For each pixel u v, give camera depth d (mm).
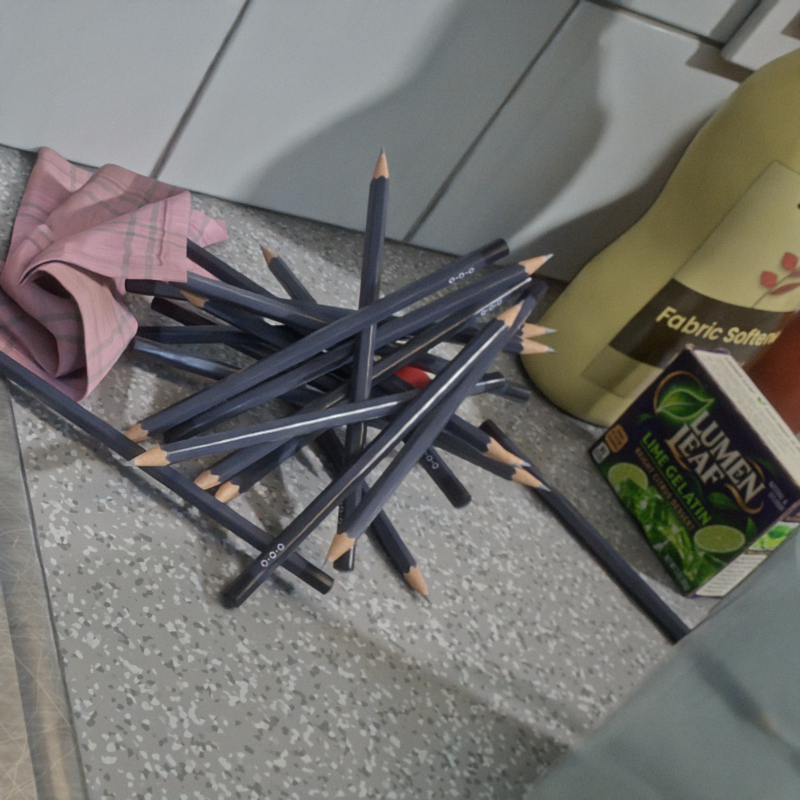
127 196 581
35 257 515
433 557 529
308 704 448
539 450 615
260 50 602
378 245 525
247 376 502
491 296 534
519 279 533
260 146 642
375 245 526
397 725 457
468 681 486
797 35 631
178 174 646
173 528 483
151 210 548
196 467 512
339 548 460
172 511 489
